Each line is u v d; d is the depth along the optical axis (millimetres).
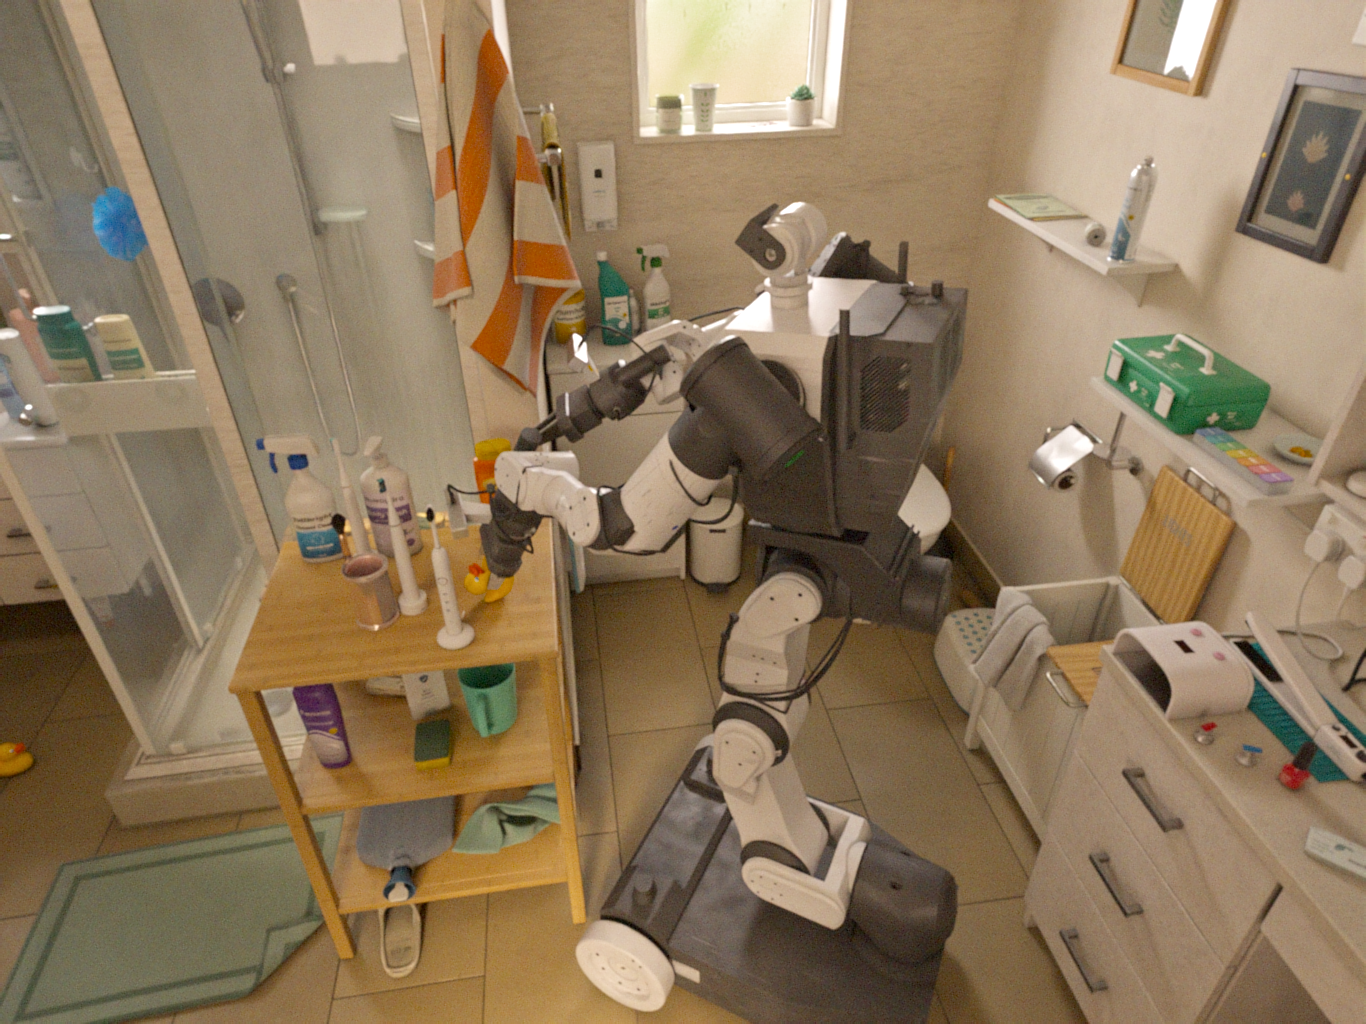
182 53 2152
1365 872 1119
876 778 2245
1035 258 2386
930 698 2474
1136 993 1502
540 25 2227
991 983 1818
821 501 1170
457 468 2873
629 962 1682
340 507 2892
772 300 1149
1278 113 1559
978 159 2569
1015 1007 1779
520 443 1401
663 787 2229
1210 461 1498
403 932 1907
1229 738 1309
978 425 2795
